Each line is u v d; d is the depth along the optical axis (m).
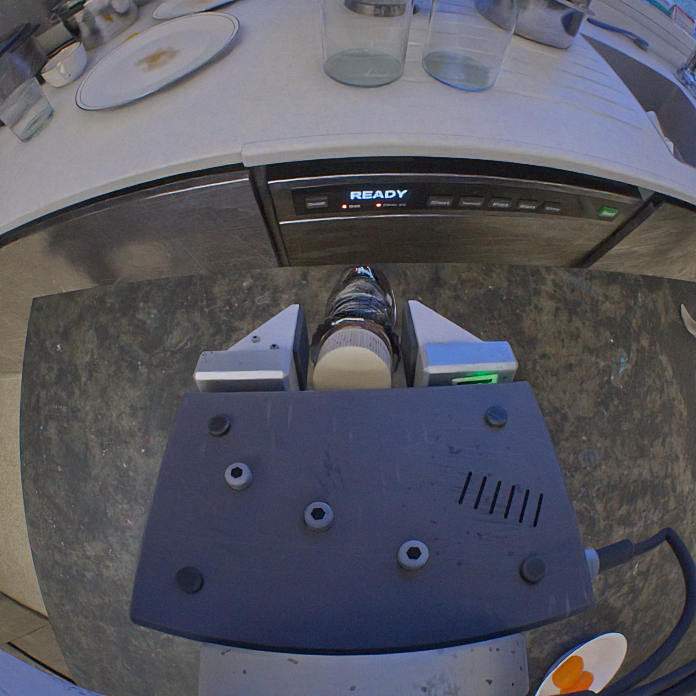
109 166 0.327
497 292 0.474
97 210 0.375
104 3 0.318
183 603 0.059
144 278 0.576
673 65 0.508
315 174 0.422
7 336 0.727
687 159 0.559
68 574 0.369
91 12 0.318
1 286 0.475
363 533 0.072
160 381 0.443
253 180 0.413
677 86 0.461
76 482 0.407
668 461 0.415
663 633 0.326
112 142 0.337
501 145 0.330
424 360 0.109
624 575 0.374
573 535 0.065
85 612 0.355
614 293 0.478
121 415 0.431
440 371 0.106
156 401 0.437
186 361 0.449
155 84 0.346
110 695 0.307
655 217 0.441
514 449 0.084
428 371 0.106
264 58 0.367
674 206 0.398
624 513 0.400
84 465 0.413
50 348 0.451
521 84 0.365
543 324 0.464
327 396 0.099
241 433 0.091
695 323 0.469
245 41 0.382
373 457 0.085
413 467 0.083
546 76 0.376
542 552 0.064
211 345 0.454
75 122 0.354
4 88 0.302
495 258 0.663
